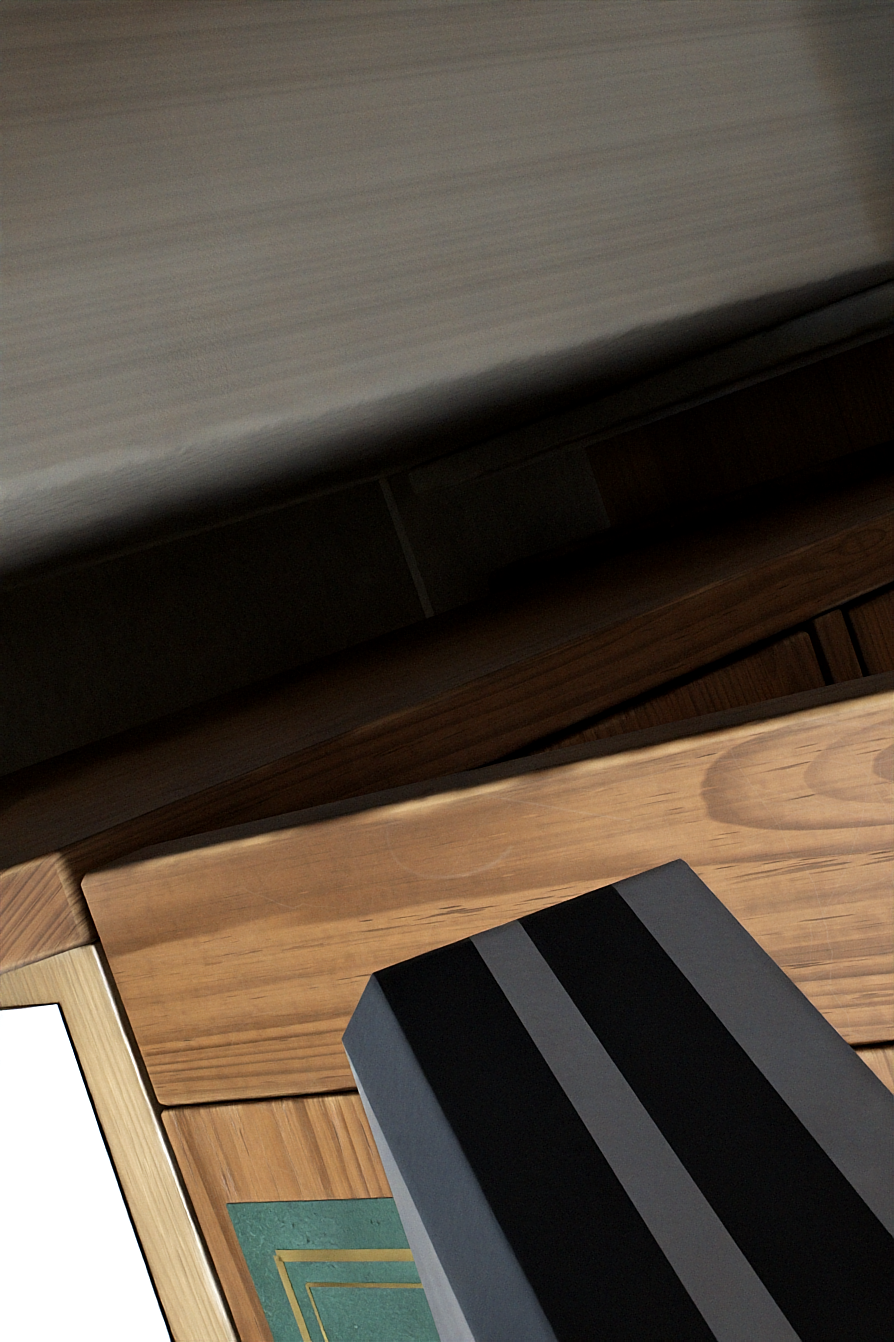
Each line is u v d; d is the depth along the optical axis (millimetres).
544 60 750
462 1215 73
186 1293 461
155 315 620
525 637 647
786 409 1226
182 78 642
